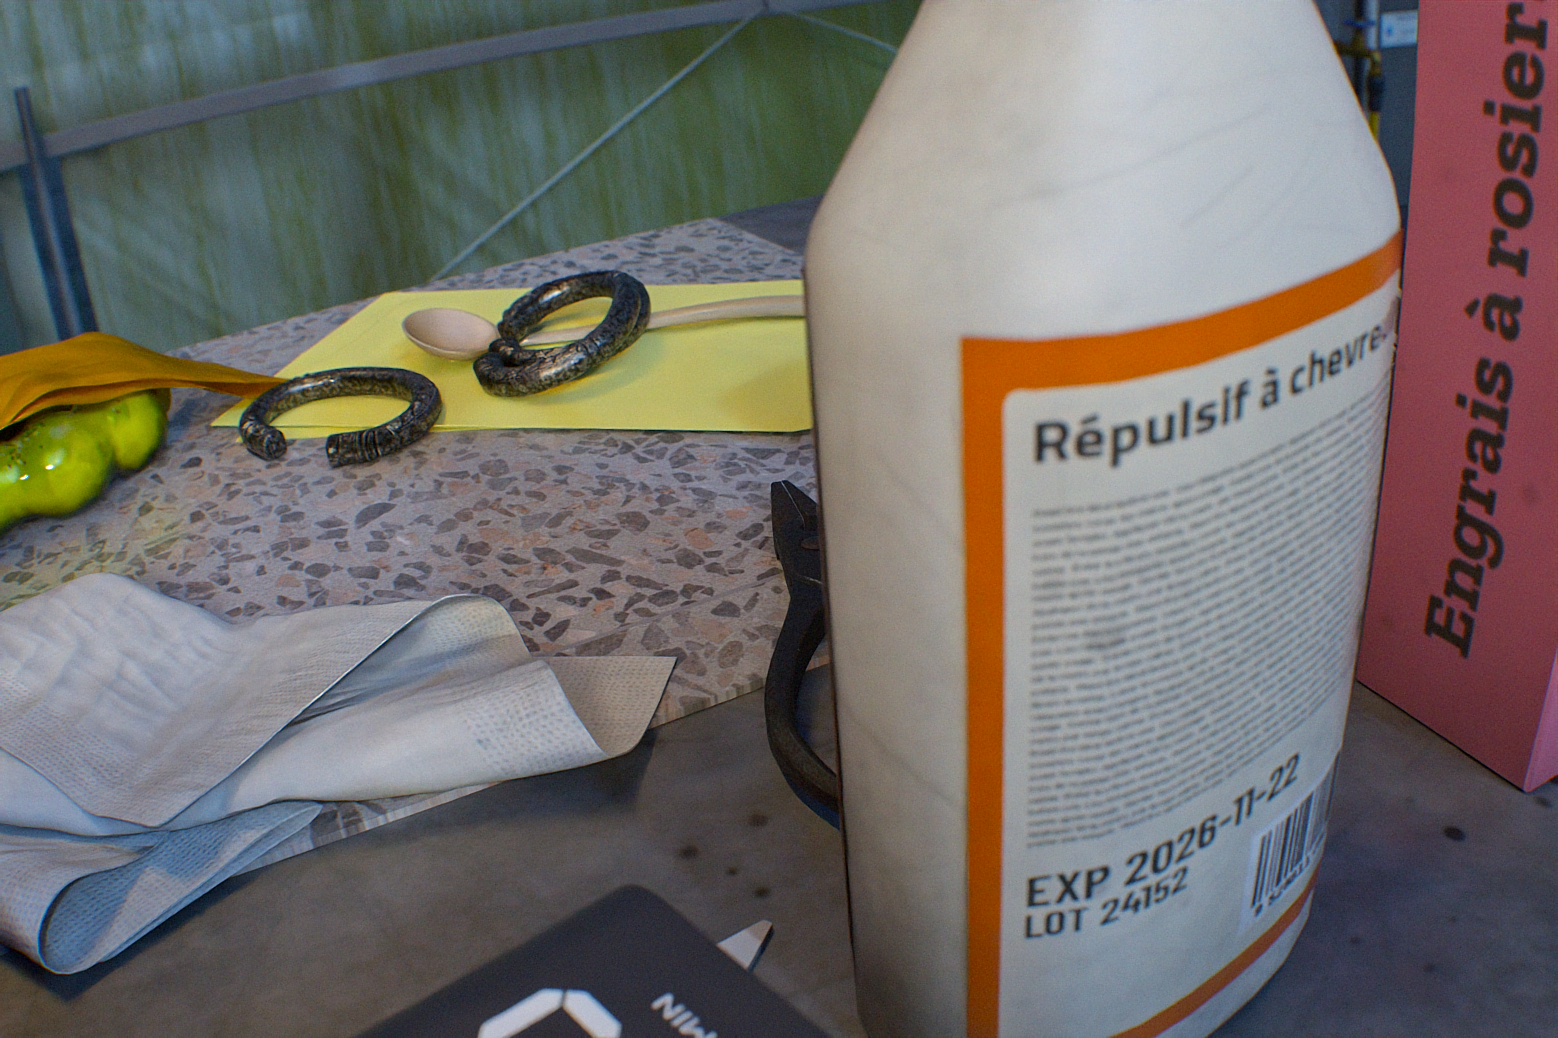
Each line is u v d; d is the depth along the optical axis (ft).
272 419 1.651
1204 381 0.517
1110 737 0.576
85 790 0.941
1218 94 0.498
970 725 0.578
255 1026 0.797
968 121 0.506
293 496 1.474
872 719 0.627
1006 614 0.548
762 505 1.362
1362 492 0.628
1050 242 0.488
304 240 8.439
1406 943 0.782
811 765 0.941
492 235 9.022
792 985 0.809
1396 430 0.924
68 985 0.830
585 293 1.787
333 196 8.458
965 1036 0.671
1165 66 0.489
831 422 0.578
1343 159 0.549
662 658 1.122
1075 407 0.505
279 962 0.848
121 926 0.861
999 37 0.504
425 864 0.931
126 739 1.020
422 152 8.661
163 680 1.103
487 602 1.168
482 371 1.648
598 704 1.070
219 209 8.139
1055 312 0.491
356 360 1.825
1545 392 0.793
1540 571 0.831
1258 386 0.535
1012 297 0.492
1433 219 0.839
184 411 1.750
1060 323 0.492
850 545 0.595
